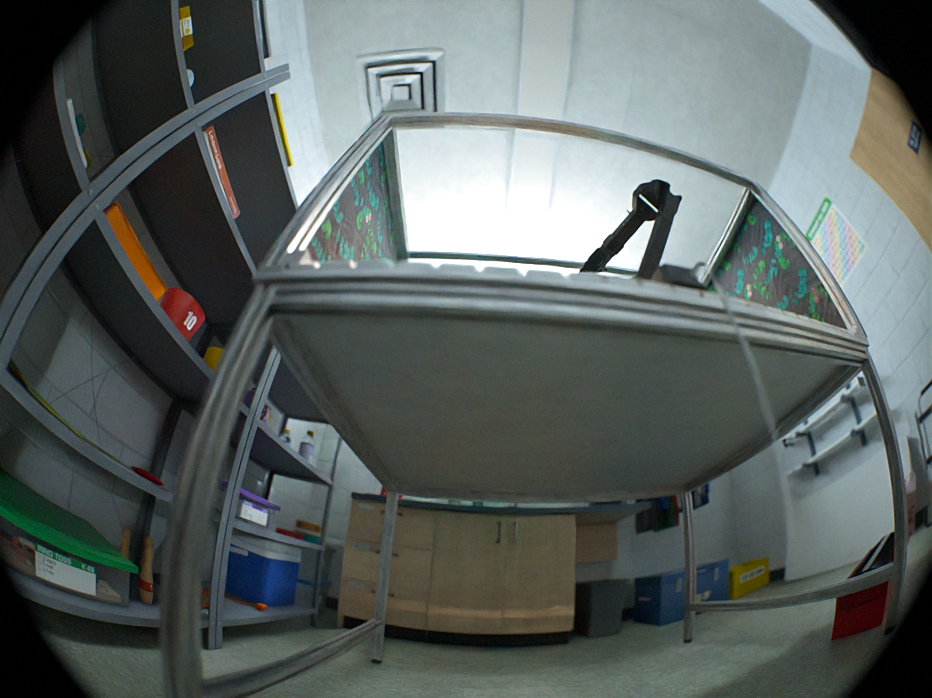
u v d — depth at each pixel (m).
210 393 0.347
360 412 0.809
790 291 0.792
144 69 0.291
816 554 0.977
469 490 1.394
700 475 1.244
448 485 1.348
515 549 1.675
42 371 0.334
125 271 0.428
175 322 0.680
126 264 0.427
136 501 0.716
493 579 1.577
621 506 1.769
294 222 0.534
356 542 1.669
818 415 1.304
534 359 0.579
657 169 2.018
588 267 0.866
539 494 1.381
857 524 0.708
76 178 0.222
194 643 0.182
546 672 0.923
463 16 1.271
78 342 0.500
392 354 0.594
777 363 0.527
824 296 0.615
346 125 1.936
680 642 0.939
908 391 0.526
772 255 0.875
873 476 0.706
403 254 1.416
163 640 0.152
